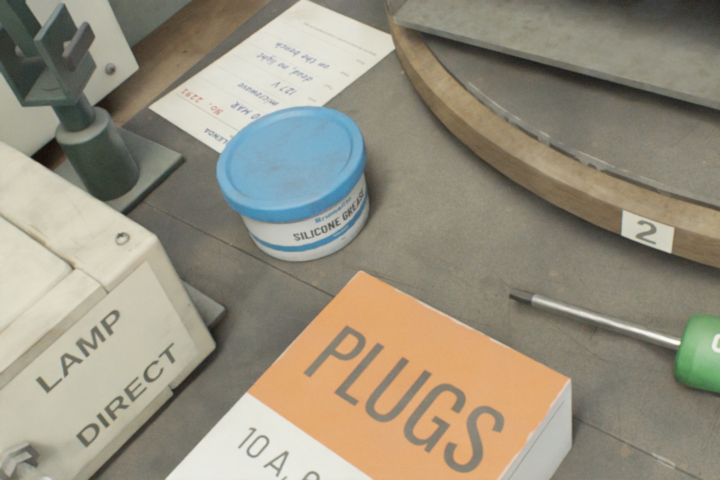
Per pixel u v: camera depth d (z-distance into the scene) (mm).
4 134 490
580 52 398
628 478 320
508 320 380
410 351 318
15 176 380
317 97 517
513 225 417
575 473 326
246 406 316
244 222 431
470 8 440
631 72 382
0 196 373
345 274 417
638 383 346
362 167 408
